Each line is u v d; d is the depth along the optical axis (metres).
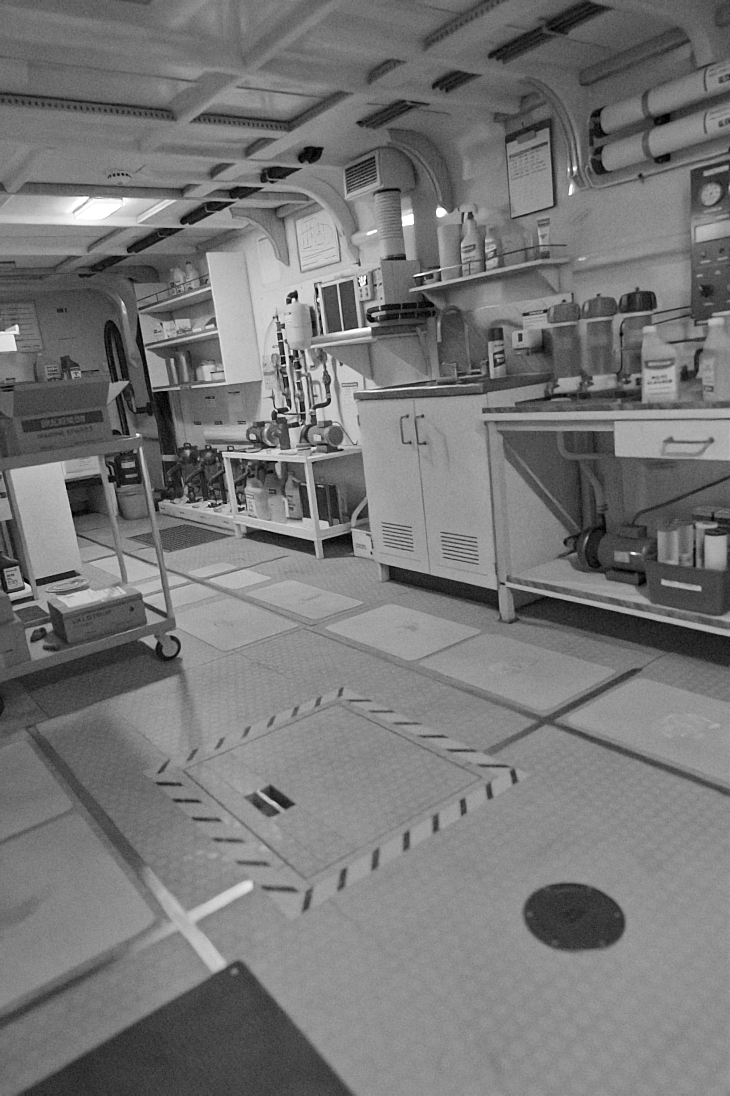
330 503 4.177
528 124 2.947
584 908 1.391
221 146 3.060
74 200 3.654
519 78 2.546
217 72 2.308
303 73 2.329
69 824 1.861
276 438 4.639
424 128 3.140
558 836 1.605
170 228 4.420
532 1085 1.075
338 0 1.863
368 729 2.167
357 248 3.931
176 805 1.893
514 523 2.937
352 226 3.902
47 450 2.596
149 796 1.949
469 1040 1.156
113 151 2.840
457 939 1.357
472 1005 1.217
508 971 1.275
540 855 1.552
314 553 4.279
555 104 2.657
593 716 2.087
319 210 4.105
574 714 2.110
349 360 3.990
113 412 6.942
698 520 2.516
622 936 1.320
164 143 2.927
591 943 1.309
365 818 1.747
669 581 2.351
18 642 2.578
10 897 1.613
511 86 2.764
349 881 1.539
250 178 3.530
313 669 2.642
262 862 1.631
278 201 3.989
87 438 2.679
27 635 2.905
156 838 1.765
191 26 2.002
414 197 3.529
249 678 2.629
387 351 3.945
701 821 1.599
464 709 2.219
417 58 2.272
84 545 5.267
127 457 6.749
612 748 1.915
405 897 1.477
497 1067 1.108
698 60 2.337
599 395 2.785
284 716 2.306
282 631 3.058
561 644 2.606
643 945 1.296
